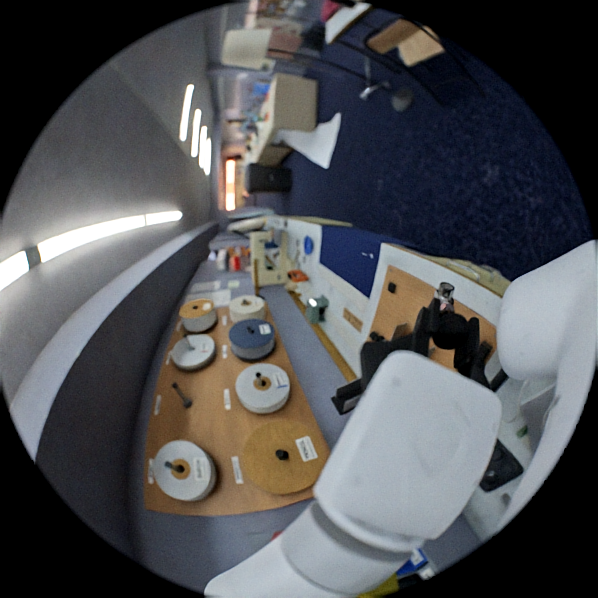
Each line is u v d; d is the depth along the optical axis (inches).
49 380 5.71
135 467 11.90
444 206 35.29
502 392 8.21
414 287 17.83
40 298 8.39
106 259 28.59
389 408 2.86
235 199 441.48
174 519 7.57
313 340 42.72
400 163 44.33
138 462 12.85
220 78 76.51
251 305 45.10
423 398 2.78
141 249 47.89
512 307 2.49
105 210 25.09
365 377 4.11
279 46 17.95
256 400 23.69
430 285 15.89
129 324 25.08
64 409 5.73
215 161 196.27
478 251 28.96
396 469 2.00
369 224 68.51
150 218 50.25
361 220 72.82
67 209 12.15
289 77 57.83
